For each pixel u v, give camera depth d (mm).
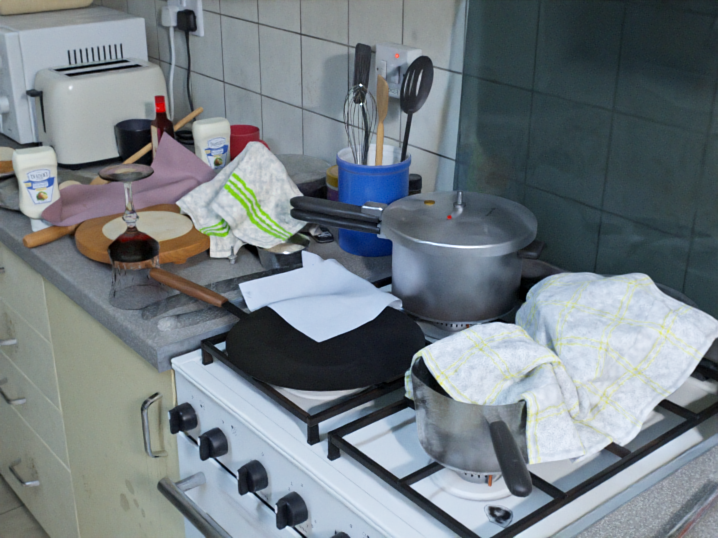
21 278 1757
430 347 1070
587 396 1063
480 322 1330
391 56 1626
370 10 1690
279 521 1101
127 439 1536
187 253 1524
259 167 1554
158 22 2308
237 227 1547
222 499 1286
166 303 1393
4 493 2453
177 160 1850
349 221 1419
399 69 1619
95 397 1605
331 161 1899
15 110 2084
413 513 1018
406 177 1564
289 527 1161
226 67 2117
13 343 1884
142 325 1357
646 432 1162
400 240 1299
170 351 1310
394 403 1149
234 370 1235
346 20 1749
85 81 1944
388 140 1744
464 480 1072
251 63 2034
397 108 1701
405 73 1477
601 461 1107
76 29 2108
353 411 1201
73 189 1804
